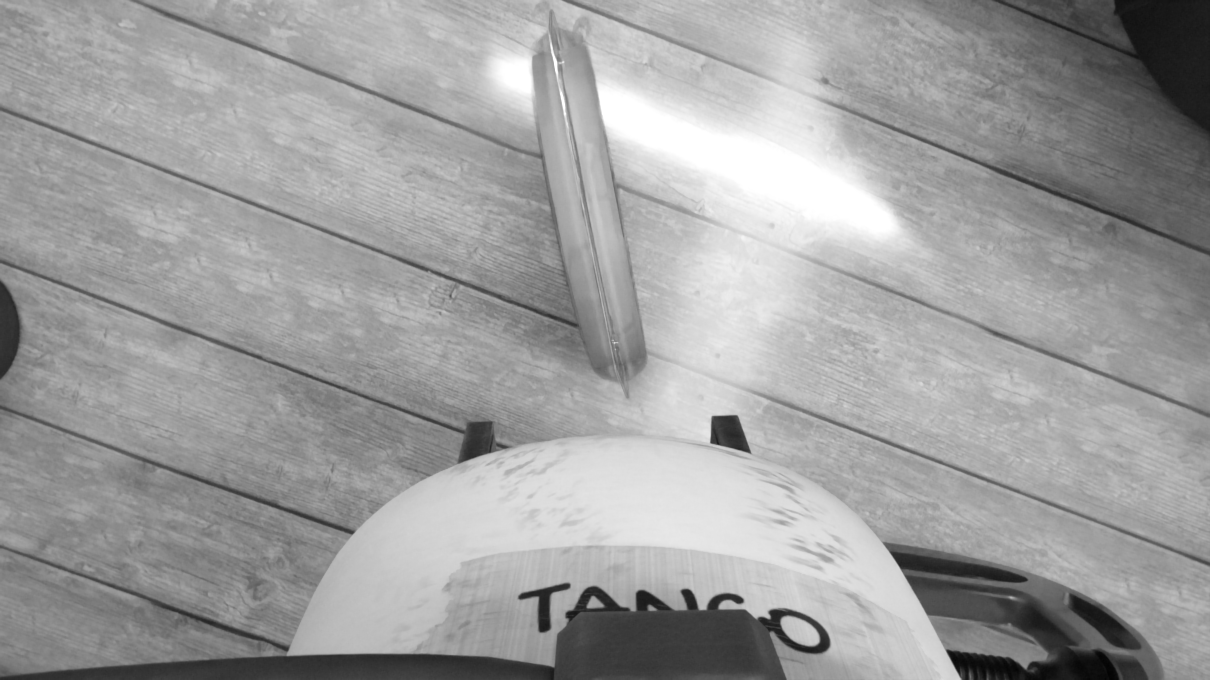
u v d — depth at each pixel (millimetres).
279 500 345
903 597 83
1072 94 320
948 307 332
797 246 329
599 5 317
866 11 317
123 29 319
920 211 327
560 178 215
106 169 326
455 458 342
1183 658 353
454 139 324
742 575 73
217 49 320
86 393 339
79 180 327
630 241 329
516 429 340
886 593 81
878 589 80
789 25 317
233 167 326
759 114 322
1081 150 323
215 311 334
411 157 325
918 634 78
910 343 334
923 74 320
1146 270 330
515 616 67
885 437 340
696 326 334
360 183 327
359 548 88
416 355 336
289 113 323
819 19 317
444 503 86
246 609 352
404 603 74
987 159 324
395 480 344
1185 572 347
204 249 331
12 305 331
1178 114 321
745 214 328
